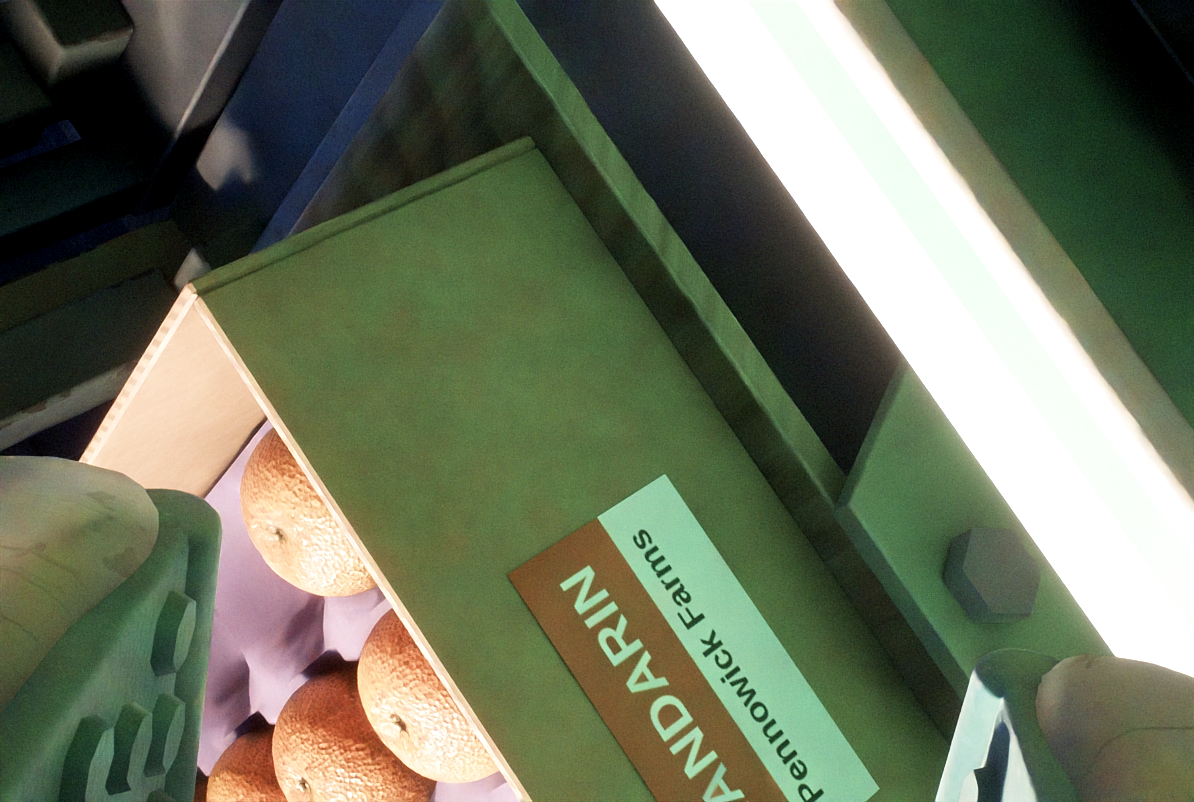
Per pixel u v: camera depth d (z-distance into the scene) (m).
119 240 0.956
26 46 0.917
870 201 0.223
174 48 0.903
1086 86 0.234
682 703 0.416
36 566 0.056
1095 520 0.218
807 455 0.447
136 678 0.059
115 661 0.056
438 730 0.509
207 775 0.710
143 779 0.063
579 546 0.421
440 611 0.397
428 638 0.393
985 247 0.213
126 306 0.890
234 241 0.894
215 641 0.702
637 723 0.408
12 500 0.059
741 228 0.577
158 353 0.427
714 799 0.410
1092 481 0.216
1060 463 0.218
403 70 0.496
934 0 0.226
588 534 0.424
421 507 0.406
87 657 0.054
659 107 0.581
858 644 0.449
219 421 0.532
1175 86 0.244
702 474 0.448
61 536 0.058
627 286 0.462
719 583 0.436
